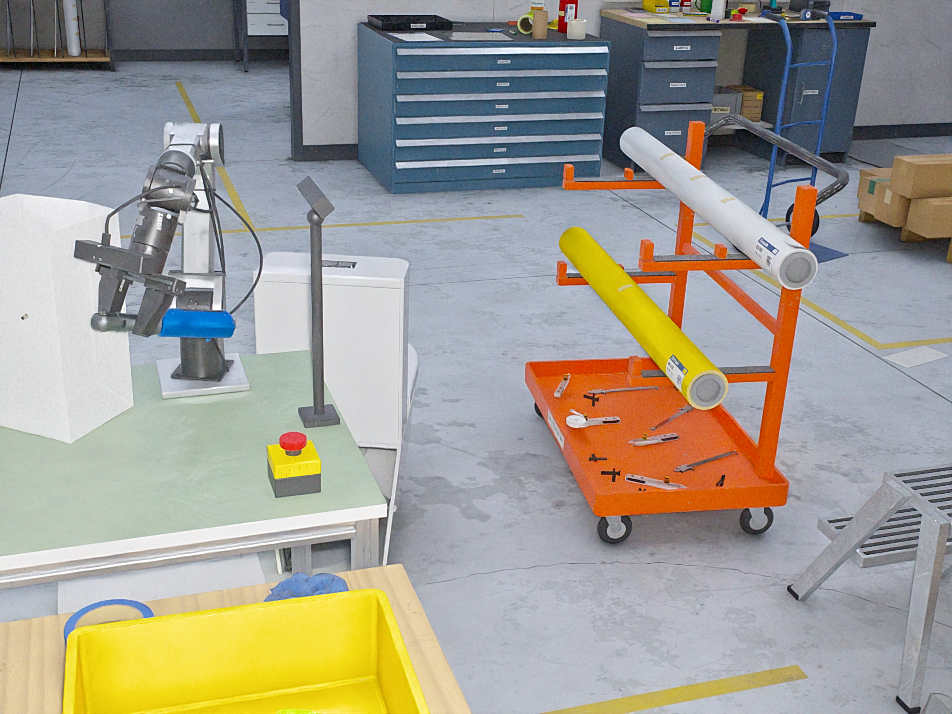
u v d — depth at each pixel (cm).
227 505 166.3
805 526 337.1
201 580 208.6
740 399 417.5
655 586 305.6
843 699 266.6
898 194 576.5
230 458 179.3
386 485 345.1
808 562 319.3
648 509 315.3
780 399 313.5
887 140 847.9
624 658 277.2
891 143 833.5
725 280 344.1
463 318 482.5
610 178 367.6
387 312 274.4
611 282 343.7
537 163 681.9
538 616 291.4
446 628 285.4
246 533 162.8
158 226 170.9
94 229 177.6
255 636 135.8
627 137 389.6
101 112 837.2
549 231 604.0
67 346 177.3
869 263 572.6
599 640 283.3
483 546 320.5
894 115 849.2
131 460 177.6
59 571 157.4
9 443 181.3
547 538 325.6
